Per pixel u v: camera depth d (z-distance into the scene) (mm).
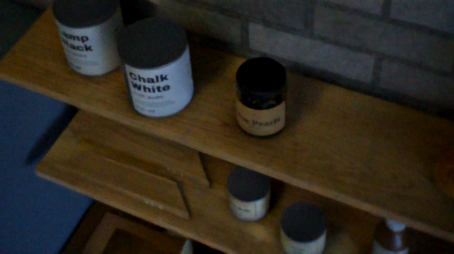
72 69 1233
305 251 1253
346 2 1051
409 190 1019
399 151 1066
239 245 1312
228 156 1091
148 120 1144
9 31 1388
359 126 1103
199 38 1265
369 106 1129
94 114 1554
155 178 1403
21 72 1240
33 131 1493
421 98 1116
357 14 1057
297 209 1276
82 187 1426
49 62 1251
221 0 1171
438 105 1110
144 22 1128
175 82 1100
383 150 1070
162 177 1399
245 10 1161
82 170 1430
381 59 1098
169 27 1117
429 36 1024
